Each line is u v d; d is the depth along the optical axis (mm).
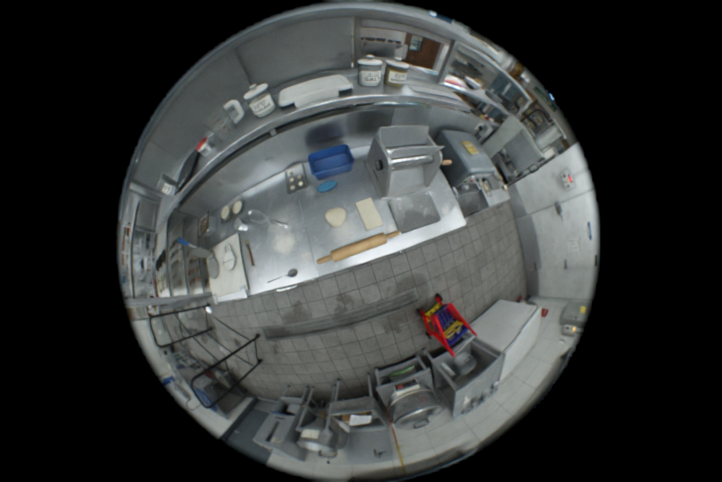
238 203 709
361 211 696
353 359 1353
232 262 628
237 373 1205
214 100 158
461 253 1537
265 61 136
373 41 669
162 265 331
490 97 394
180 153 220
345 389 1269
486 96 407
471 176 685
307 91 260
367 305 1455
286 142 555
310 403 1189
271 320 1407
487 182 1000
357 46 185
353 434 586
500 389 412
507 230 1592
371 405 764
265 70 177
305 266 671
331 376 1305
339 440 465
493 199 974
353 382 1293
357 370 1327
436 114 559
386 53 1018
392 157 520
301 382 1270
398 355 1361
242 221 636
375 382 1293
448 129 696
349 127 600
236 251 657
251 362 1281
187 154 257
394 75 249
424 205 716
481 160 635
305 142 608
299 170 742
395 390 859
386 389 937
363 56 1092
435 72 397
